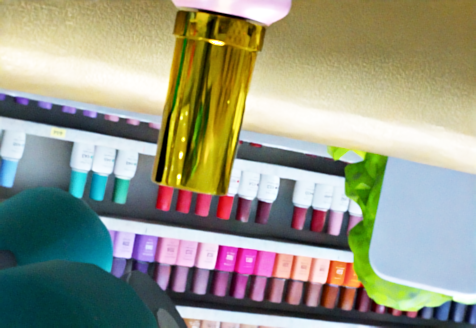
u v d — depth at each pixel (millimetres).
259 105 412
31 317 119
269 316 2154
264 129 433
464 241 612
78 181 1963
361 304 2267
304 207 2182
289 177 2140
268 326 2171
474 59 441
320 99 418
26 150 1977
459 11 434
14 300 120
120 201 2006
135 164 2008
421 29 427
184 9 331
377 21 418
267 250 2136
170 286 2080
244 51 321
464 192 612
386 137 444
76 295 123
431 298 748
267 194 2134
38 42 366
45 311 120
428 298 747
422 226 617
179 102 320
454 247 613
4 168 1908
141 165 2080
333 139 444
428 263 615
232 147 324
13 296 121
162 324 143
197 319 2101
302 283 2195
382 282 732
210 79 318
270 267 2150
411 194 619
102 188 1986
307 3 403
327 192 2194
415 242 618
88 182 2036
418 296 737
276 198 2218
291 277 2186
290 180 2227
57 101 1166
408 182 620
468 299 748
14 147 1902
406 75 428
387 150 459
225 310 2117
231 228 2180
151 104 403
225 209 2103
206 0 315
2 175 1909
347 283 2241
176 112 321
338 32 411
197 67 319
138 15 376
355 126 434
